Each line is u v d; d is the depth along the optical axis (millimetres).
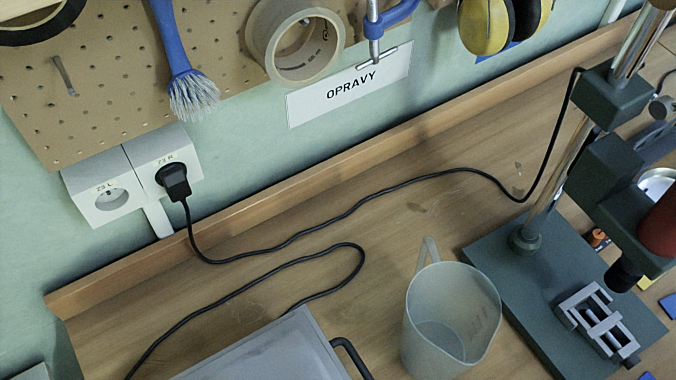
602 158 613
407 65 868
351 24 700
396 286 853
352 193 942
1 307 778
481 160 981
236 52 634
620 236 625
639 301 814
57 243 744
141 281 849
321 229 905
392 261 876
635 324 795
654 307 839
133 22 537
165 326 816
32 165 628
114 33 535
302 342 648
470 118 1032
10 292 765
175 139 676
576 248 859
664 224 568
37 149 586
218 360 636
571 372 758
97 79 562
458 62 941
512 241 846
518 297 816
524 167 974
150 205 760
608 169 608
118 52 553
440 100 1001
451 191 946
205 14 574
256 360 636
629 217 625
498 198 940
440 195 942
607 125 576
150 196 703
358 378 779
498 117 1034
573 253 855
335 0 656
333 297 843
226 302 837
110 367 784
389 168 970
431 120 960
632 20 1093
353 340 808
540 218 778
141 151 666
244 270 865
